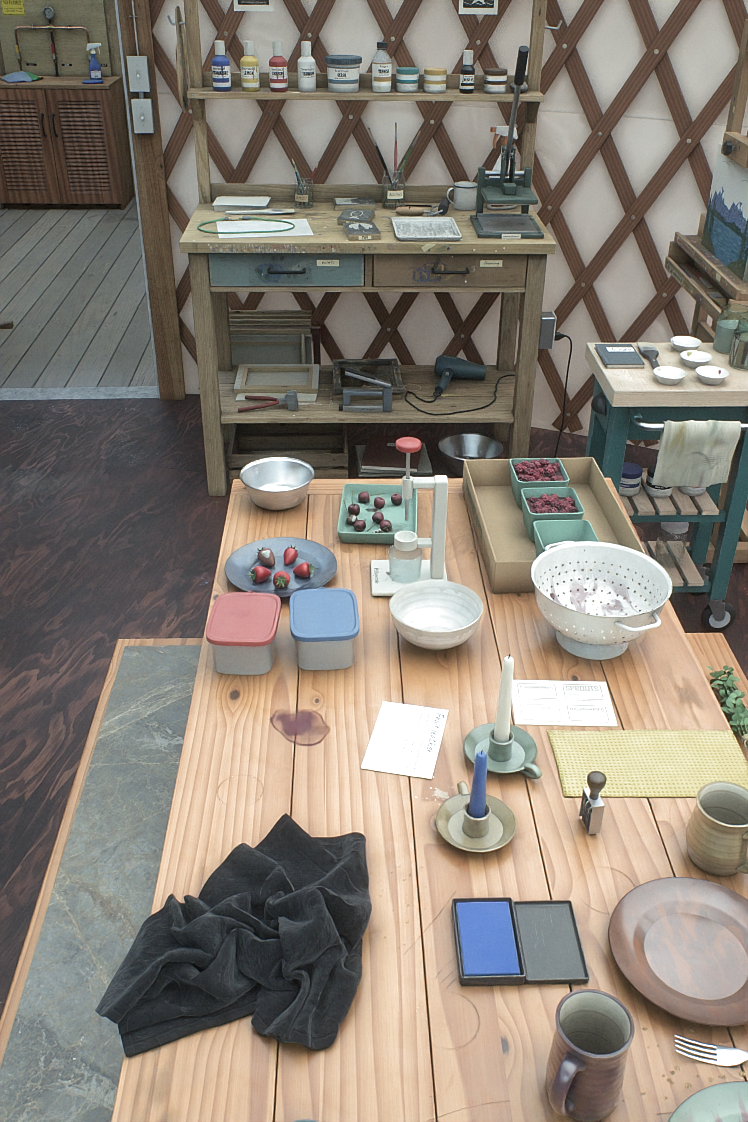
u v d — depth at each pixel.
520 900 1.253
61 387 4.520
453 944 1.198
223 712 1.541
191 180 4.016
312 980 1.136
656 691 1.597
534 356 3.460
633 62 3.462
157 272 4.128
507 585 1.815
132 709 2.000
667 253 3.706
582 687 1.599
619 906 1.221
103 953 1.530
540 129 3.669
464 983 1.147
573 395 4.113
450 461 3.792
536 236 3.281
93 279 5.862
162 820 1.756
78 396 4.426
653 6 3.359
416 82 3.392
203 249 3.210
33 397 4.412
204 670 1.626
